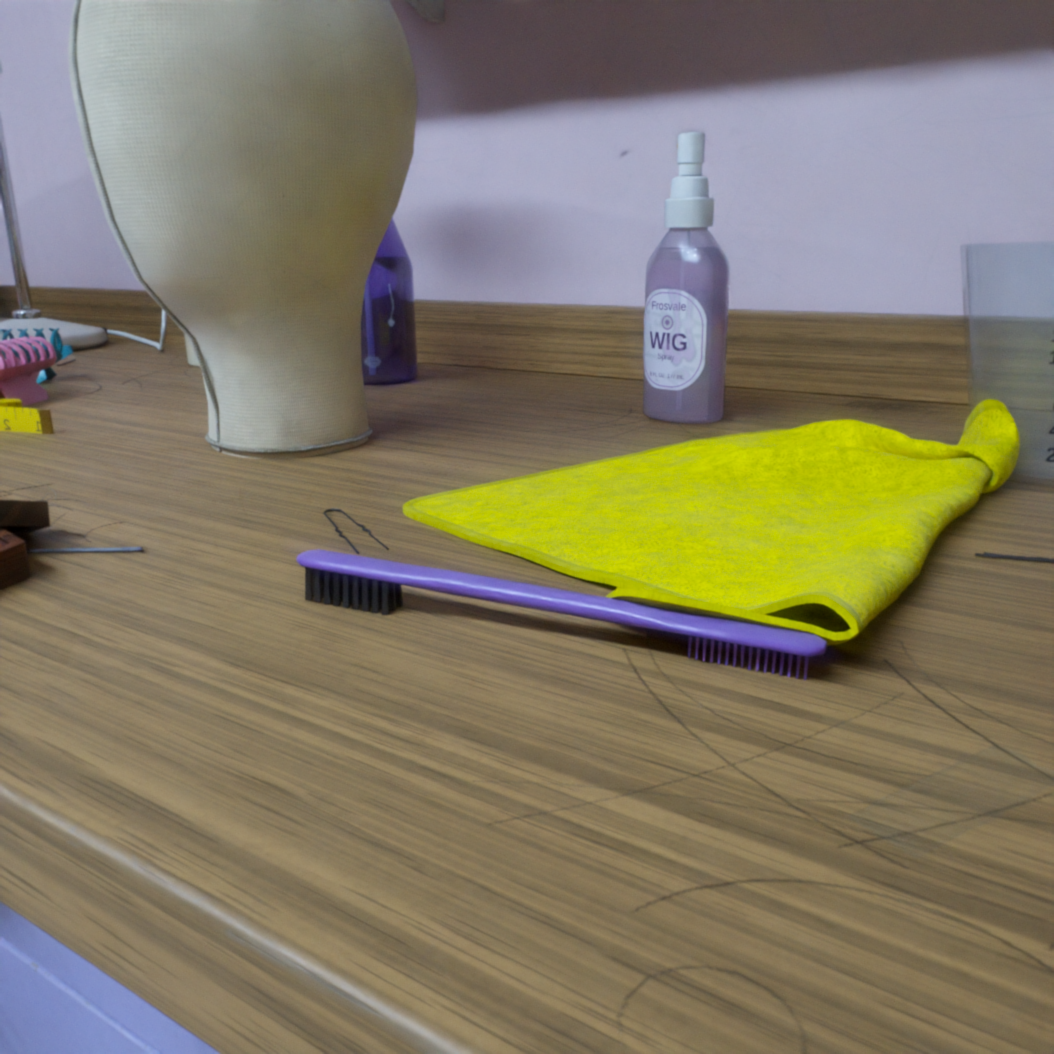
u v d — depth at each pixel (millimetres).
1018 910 181
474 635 308
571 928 178
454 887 190
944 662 284
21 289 1130
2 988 472
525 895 187
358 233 543
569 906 184
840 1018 157
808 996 162
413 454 565
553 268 877
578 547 381
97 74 477
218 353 546
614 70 800
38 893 226
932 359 694
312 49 488
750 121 747
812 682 273
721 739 243
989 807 213
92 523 437
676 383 636
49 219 1306
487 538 398
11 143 1313
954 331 681
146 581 362
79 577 368
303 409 556
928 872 192
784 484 460
